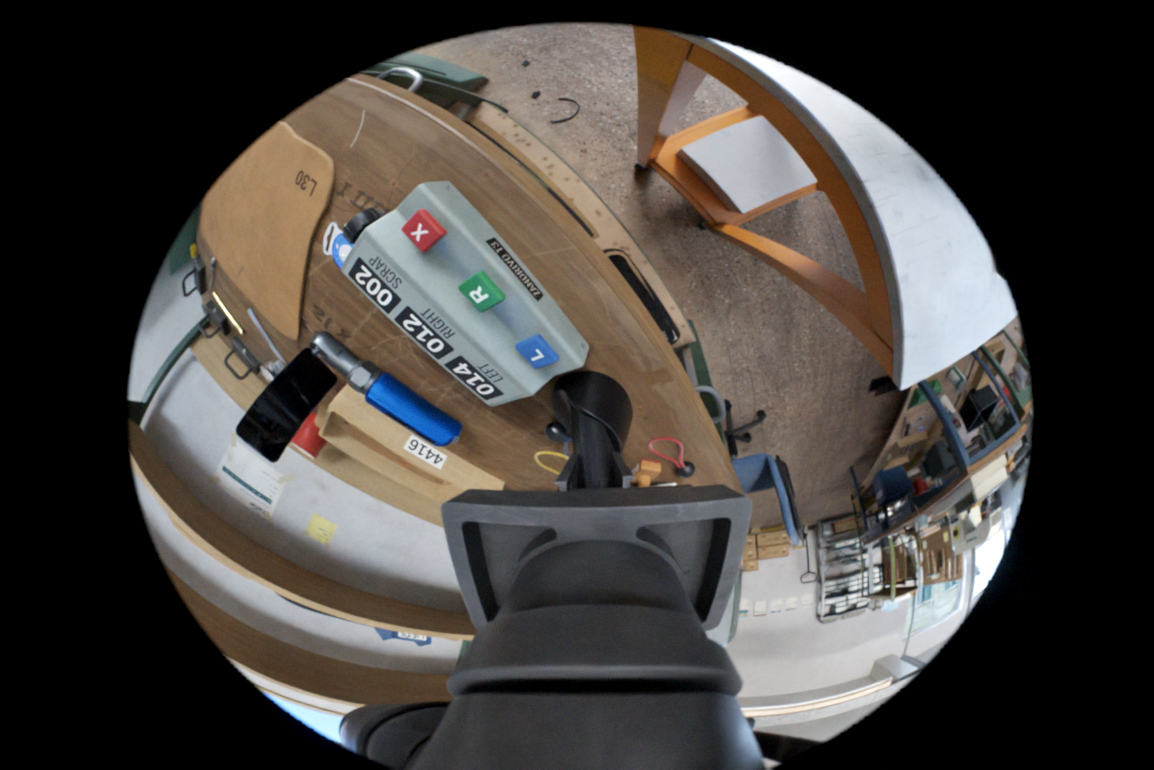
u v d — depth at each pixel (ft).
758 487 4.056
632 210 2.233
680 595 0.170
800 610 8.007
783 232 1.936
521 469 1.342
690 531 0.284
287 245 0.346
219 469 0.751
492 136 1.170
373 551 1.753
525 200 0.351
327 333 0.638
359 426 0.953
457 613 1.923
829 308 0.667
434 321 0.445
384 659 1.140
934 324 0.204
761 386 4.024
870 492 5.528
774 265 0.999
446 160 0.263
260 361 0.952
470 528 0.274
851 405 3.776
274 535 1.036
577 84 0.772
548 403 0.844
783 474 3.010
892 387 2.872
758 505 8.716
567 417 0.782
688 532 0.284
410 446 1.146
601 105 1.060
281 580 0.639
